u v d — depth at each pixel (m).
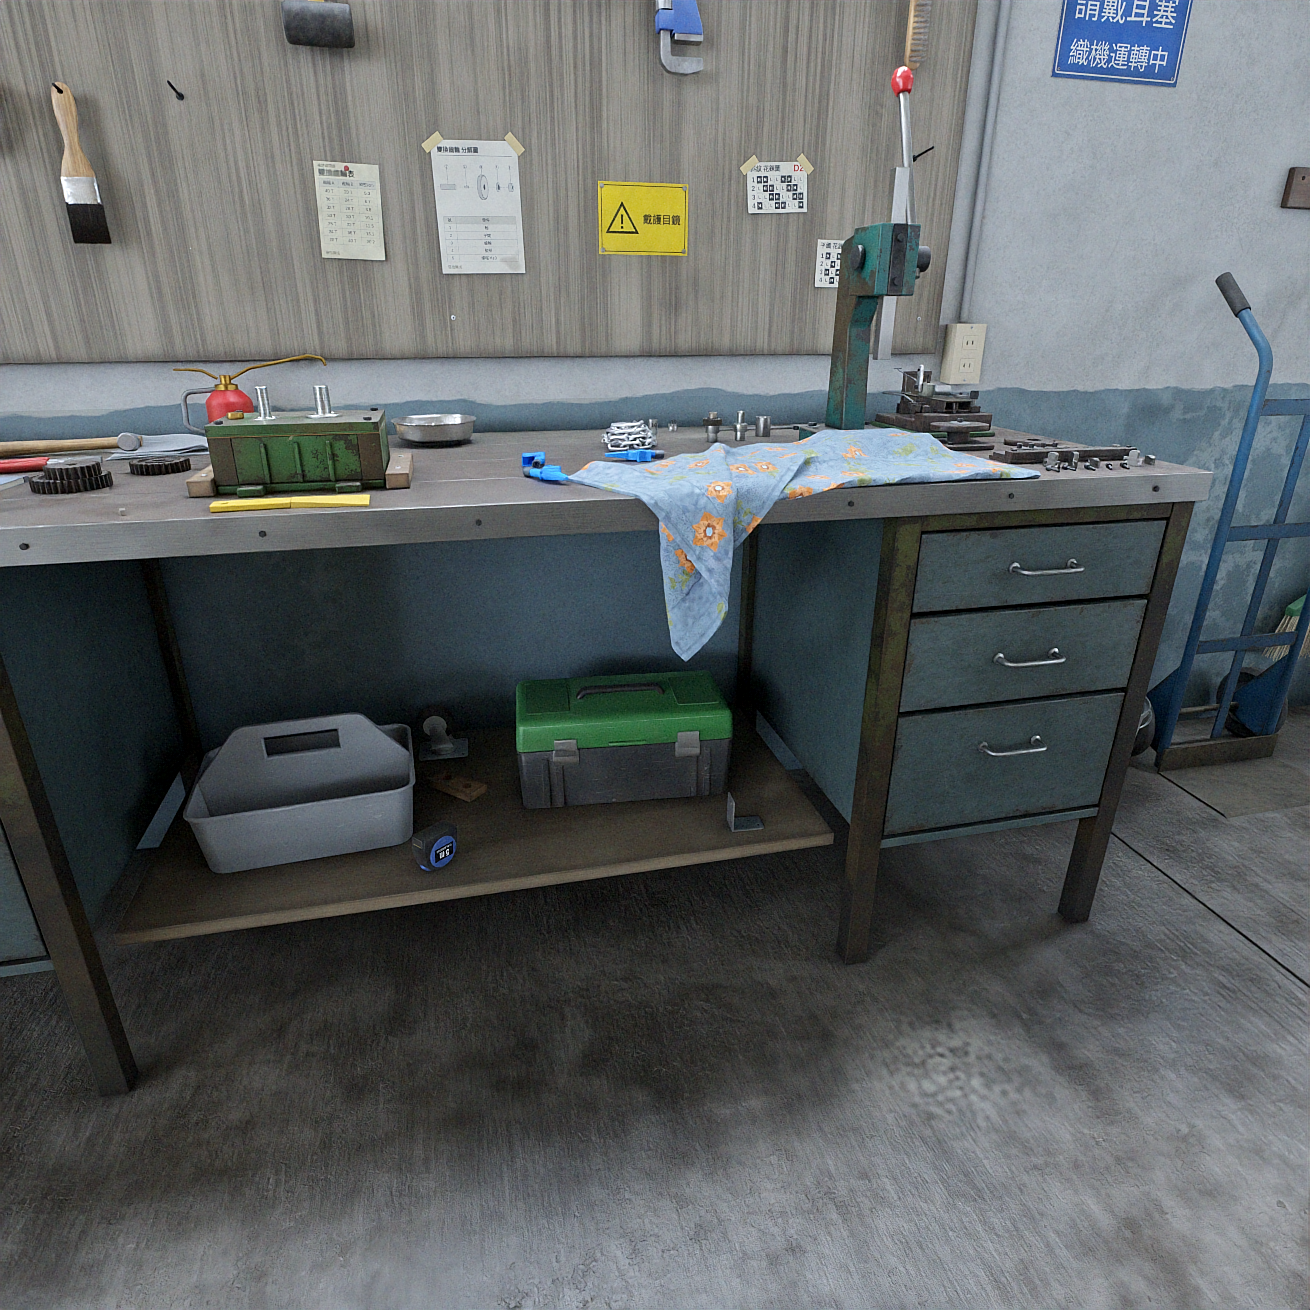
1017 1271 1.009
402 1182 1.112
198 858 1.403
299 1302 0.974
